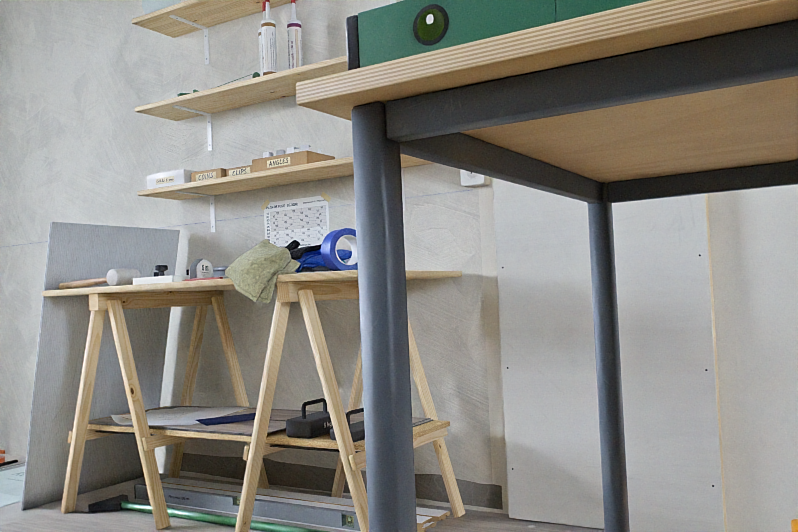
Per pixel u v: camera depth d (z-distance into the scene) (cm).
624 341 210.9
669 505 204.4
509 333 228.5
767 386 196.7
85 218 338.3
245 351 289.1
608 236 111.9
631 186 110.5
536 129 73.4
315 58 272.8
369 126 60.3
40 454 265.5
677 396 203.6
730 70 47.1
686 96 63.1
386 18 57.7
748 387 199.0
